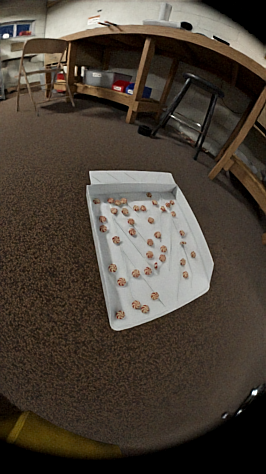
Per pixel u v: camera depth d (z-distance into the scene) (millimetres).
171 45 345
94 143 701
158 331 286
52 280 341
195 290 353
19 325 259
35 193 480
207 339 253
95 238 384
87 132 772
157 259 402
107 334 280
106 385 186
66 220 439
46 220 430
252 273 390
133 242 421
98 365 226
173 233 458
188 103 867
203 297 341
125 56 831
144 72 553
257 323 228
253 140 552
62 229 421
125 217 468
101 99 1444
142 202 513
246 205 686
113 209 463
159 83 907
